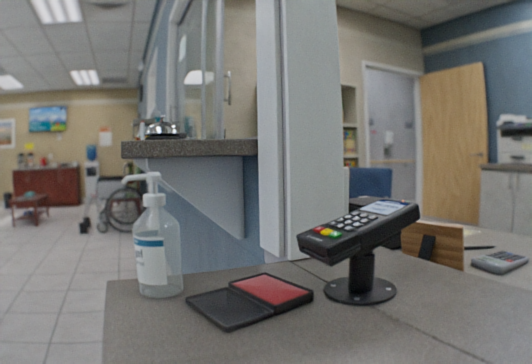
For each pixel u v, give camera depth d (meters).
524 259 0.624
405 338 0.325
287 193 0.641
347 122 3.397
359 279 0.457
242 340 0.347
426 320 0.358
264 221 0.715
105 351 0.301
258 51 0.709
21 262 2.762
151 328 0.365
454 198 3.619
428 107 3.929
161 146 0.664
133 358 0.295
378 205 0.497
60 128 6.856
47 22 3.224
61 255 3.149
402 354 0.293
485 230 0.997
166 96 2.306
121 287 0.490
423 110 4.013
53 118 6.771
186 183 0.807
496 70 3.050
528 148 2.373
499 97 3.066
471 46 3.320
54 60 4.699
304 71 0.632
